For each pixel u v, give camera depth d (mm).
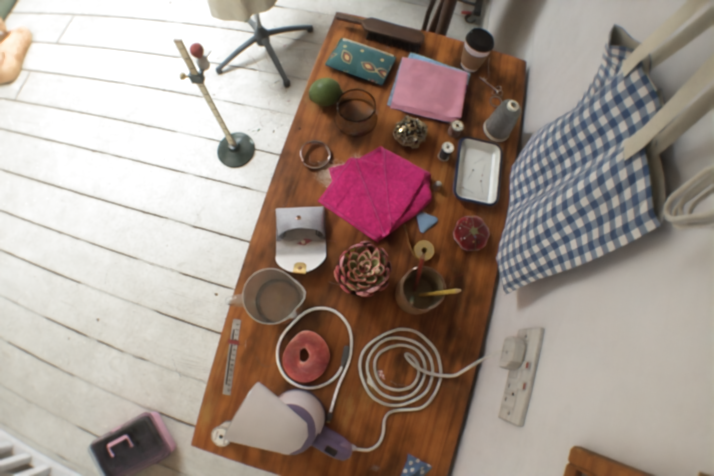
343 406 759
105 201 1695
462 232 804
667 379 288
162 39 1902
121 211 1684
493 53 953
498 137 878
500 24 1486
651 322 333
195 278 1627
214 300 1608
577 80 639
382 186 842
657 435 275
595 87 493
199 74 1201
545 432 464
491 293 816
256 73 1854
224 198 1707
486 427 660
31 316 1562
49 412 1470
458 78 912
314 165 869
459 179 864
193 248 1655
